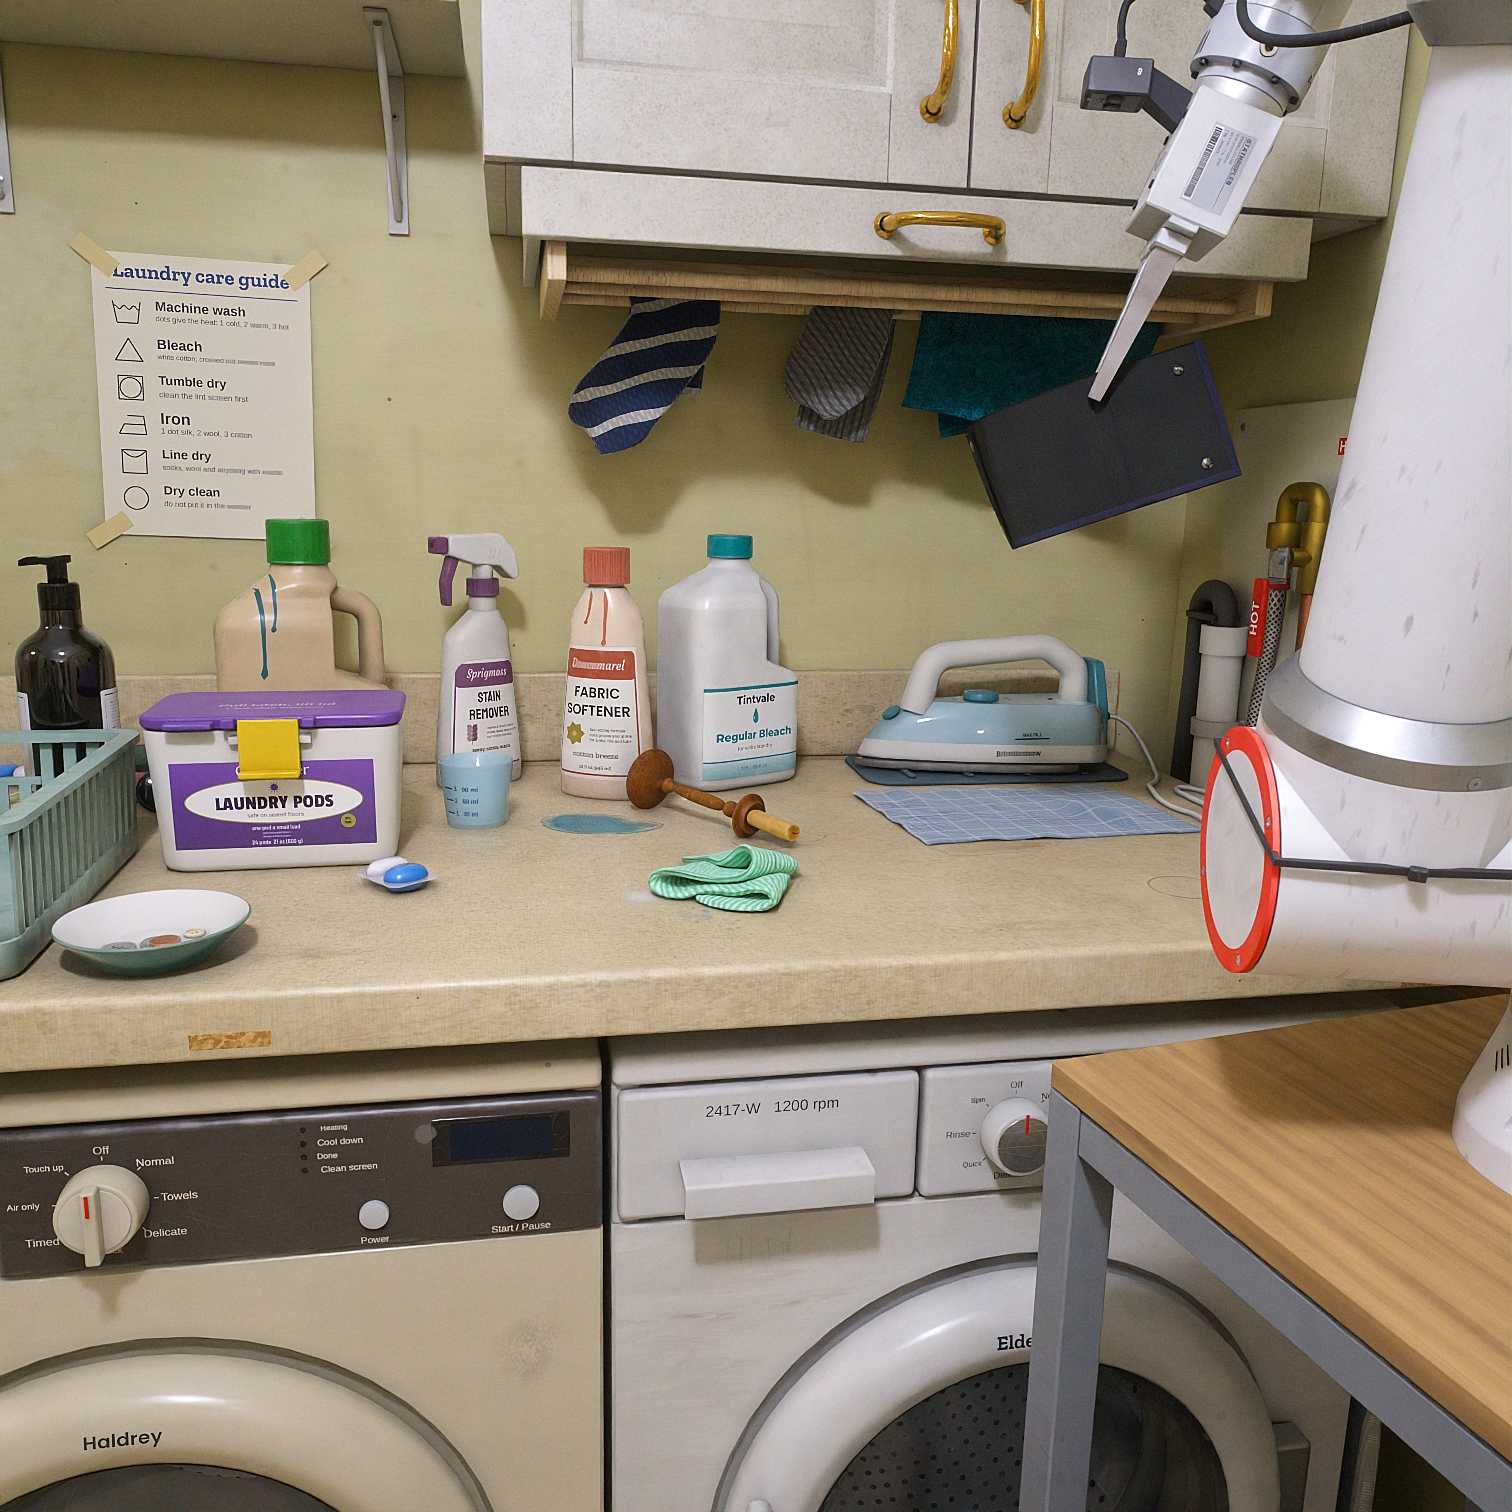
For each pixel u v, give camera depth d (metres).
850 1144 0.879
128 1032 0.749
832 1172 0.846
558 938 0.858
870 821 1.177
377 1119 0.811
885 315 1.222
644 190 1.010
